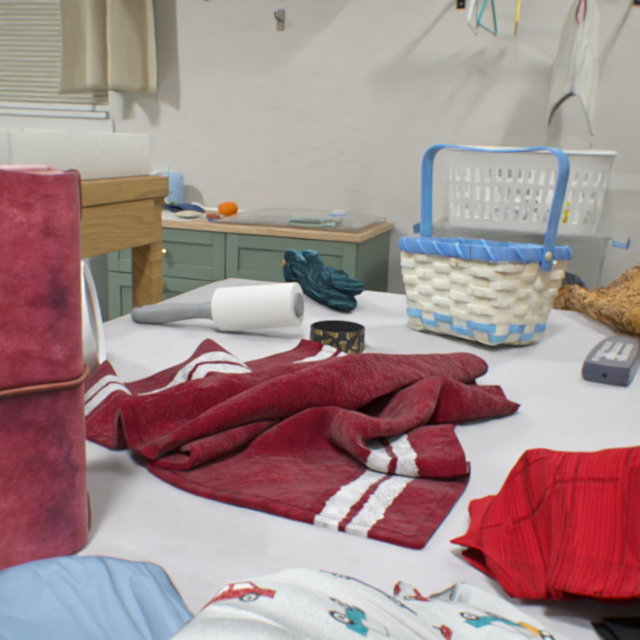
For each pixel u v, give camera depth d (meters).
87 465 0.597
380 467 0.584
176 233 2.662
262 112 2.967
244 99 2.978
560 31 2.604
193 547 0.487
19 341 0.425
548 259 0.926
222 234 2.611
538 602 0.443
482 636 0.313
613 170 2.637
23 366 0.429
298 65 2.890
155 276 1.413
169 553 0.479
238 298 0.961
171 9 2.996
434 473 0.576
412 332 1.030
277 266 2.582
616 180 2.640
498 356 0.933
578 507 0.435
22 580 0.356
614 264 2.693
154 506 0.537
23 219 0.415
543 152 2.225
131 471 0.589
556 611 0.436
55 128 3.236
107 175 1.258
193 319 1.057
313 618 0.236
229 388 0.645
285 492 0.547
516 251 0.902
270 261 2.587
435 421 0.692
